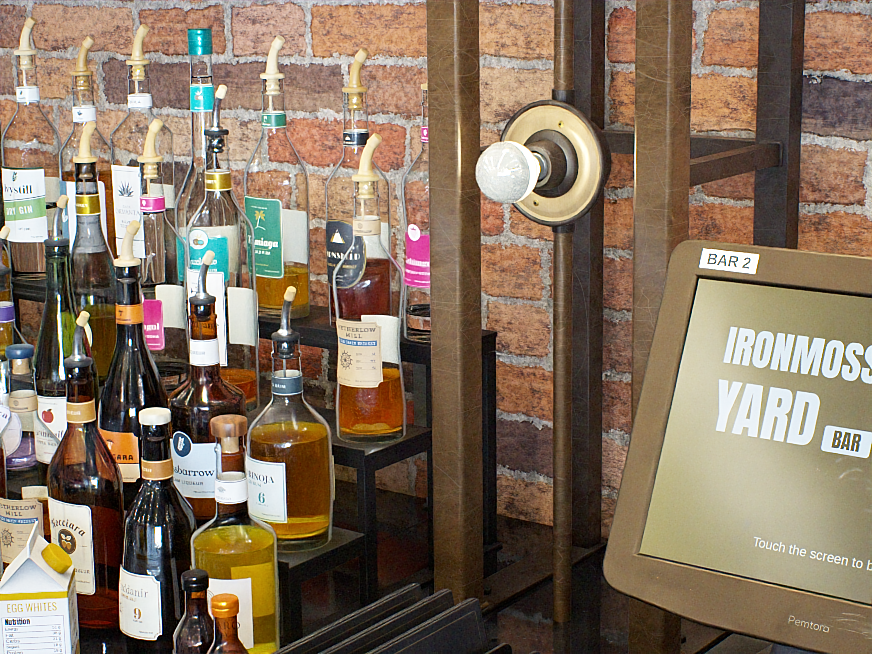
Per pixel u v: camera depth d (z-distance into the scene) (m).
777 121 1.859
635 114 1.660
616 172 2.065
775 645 1.405
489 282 2.204
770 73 1.854
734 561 1.345
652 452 1.403
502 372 2.218
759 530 1.340
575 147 1.756
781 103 1.853
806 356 1.352
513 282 2.182
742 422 1.369
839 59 1.875
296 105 2.340
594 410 2.080
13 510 1.897
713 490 1.369
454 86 1.779
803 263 1.369
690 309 1.417
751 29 1.929
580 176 1.758
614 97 2.048
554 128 1.767
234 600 1.544
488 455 2.104
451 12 1.764
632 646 1.774
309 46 2.308
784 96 1.849
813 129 1.907
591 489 2.097
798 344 1.358
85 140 2.166
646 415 1.413
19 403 1.891
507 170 1.688
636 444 1.412
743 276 1.395
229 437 1.716
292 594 1.830
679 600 1.360
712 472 1.373
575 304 2.054
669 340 1.418
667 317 1.424
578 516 2.107
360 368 1.925
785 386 1.356
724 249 1.410
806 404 1.343
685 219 1.683
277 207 2.134
